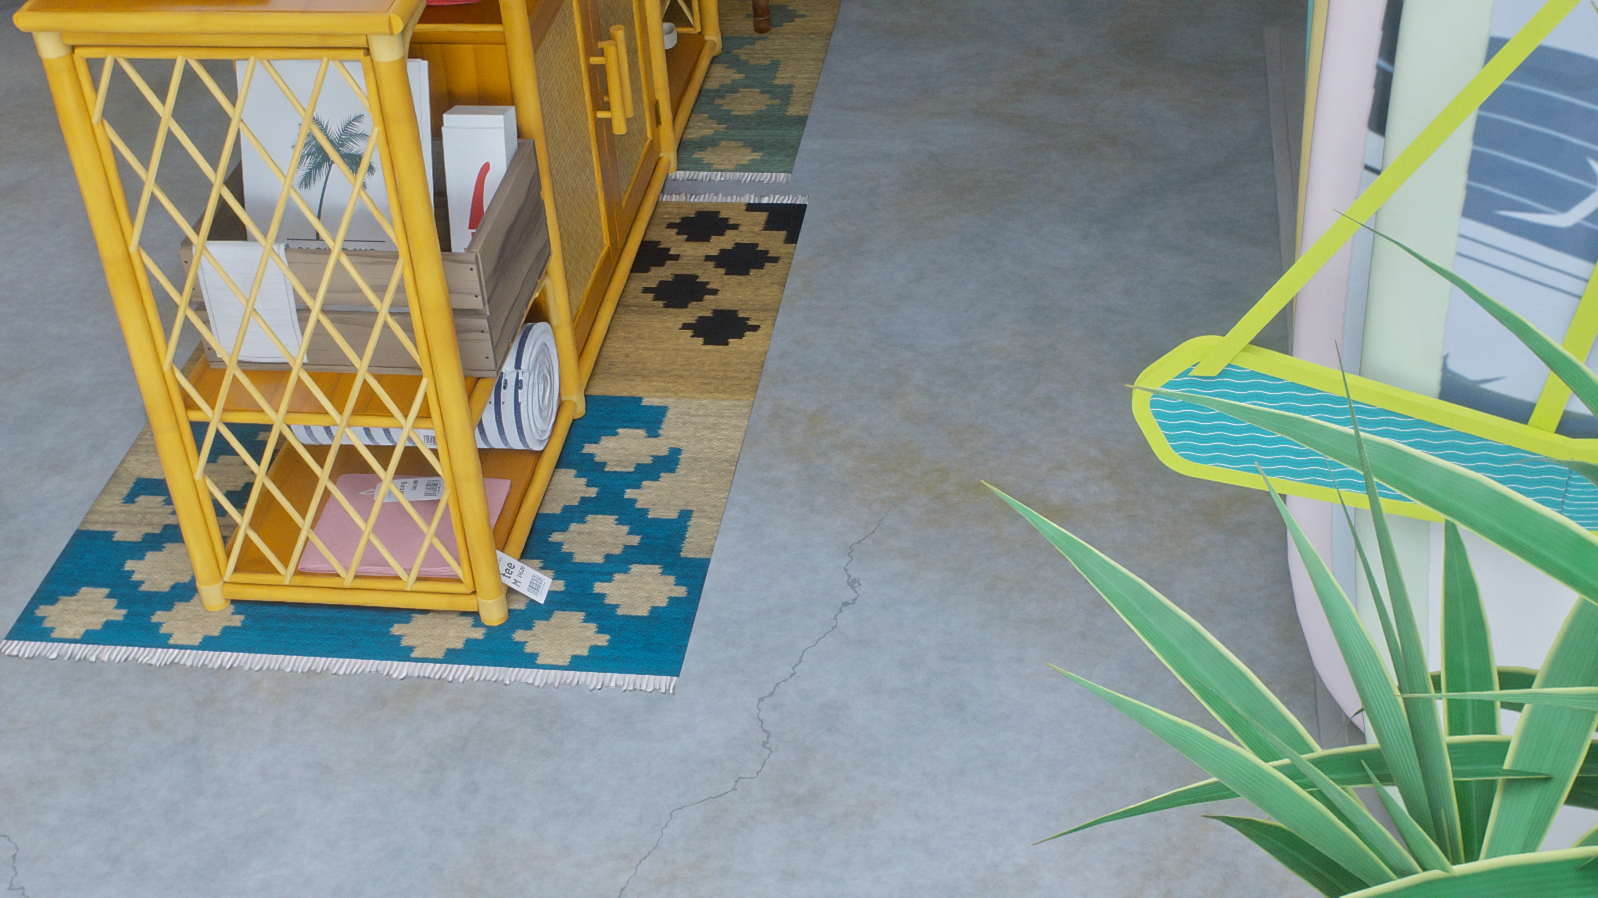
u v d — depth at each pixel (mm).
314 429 2740
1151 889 2167
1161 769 2303
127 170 3579
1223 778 1020
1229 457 1756
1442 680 1234
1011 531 2651
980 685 2428
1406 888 1032
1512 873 1033
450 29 2583
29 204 3503
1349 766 1127
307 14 2091
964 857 2217
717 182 3420
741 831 2267
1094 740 2345
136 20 2115
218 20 2102
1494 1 1548
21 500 2833
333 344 2486
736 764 2349
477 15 2619
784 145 3499
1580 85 1570
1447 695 768
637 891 2207
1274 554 2583
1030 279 3125
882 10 3907
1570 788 1198
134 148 3643
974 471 2755
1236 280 3088
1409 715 1036
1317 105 1830
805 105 3610
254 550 2641
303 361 2505
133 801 2360
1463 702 1230
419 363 2356
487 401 2471
